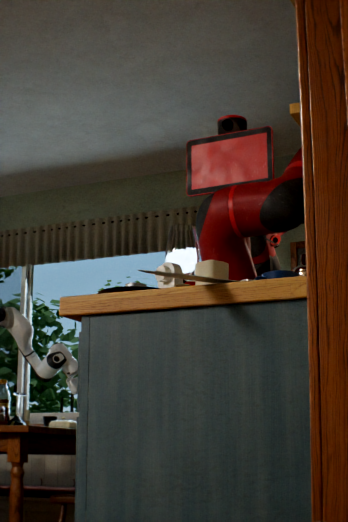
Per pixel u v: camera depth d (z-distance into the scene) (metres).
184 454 1.492
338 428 0.995
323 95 1.095
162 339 1.558
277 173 5.247
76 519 1.578
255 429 1.449
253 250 2.728
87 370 1.608
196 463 1.479
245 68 4.096
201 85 4.288
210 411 1.490
